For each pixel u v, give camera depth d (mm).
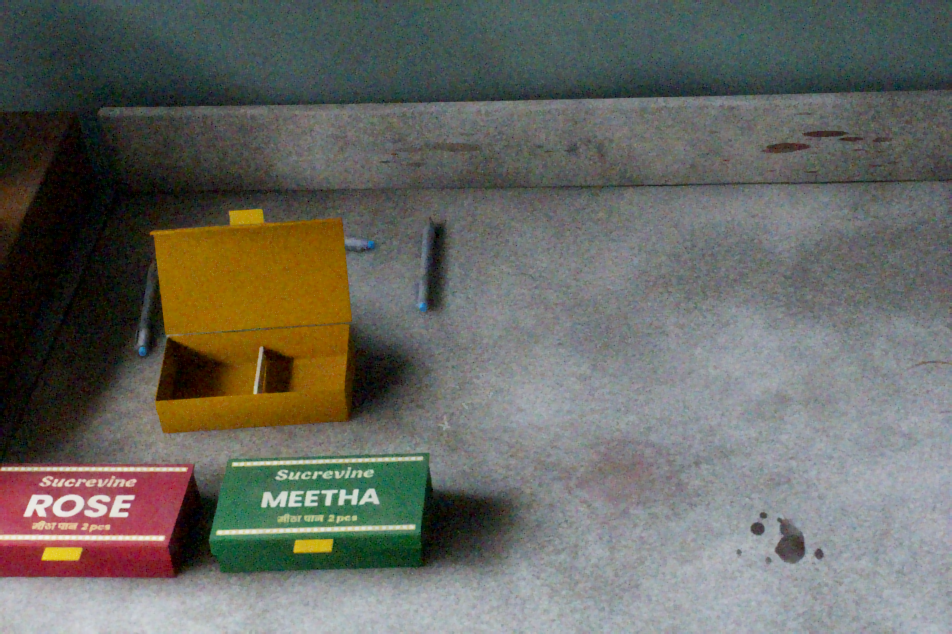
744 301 1710
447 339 1708
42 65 1887
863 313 1682
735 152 1820
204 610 1488
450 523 1534
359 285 1779
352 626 1461
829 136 1796
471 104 1827
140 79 1884
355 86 1862
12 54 1883
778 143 1809
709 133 1810
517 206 1850
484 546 1511
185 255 1676
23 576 1533
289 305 1680
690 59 1804
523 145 1840
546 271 1769
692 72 1813
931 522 1488
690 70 1811
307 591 1493
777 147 1810
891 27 1762
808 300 1703
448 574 1492
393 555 1494
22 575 1533
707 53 1798
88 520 1520
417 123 1838
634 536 1504
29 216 1762
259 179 1899
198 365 1709
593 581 1473
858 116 1781
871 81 1799
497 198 1863
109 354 1736
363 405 1651
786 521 1501
